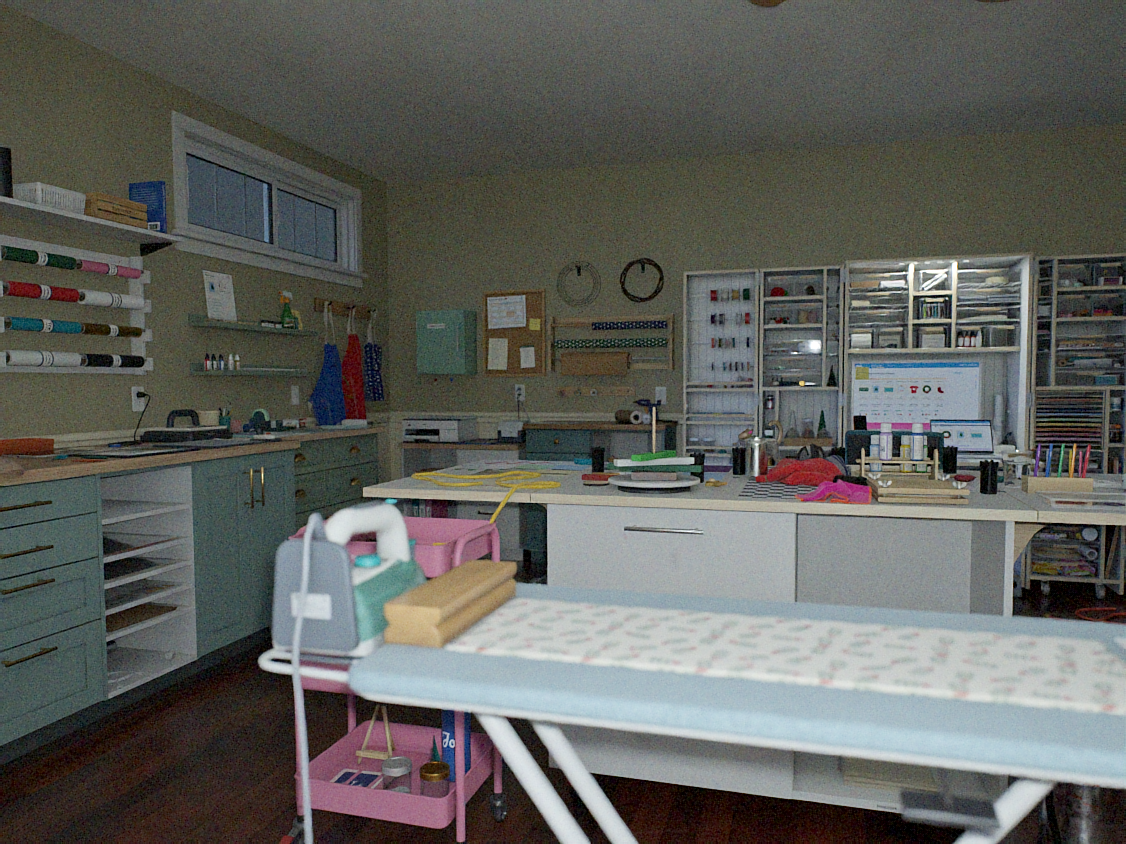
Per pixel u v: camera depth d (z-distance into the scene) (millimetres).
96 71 3575
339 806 1967
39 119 3316
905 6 3218
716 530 2097
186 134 4108
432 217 5917
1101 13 3288
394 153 5228
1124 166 4692
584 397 5670
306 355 5082
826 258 5174
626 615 959
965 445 4453
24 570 2513
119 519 2871
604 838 2106
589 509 2190
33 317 3300
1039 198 4821
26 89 3260
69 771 2487
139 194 3705
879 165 5057
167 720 2862
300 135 4841
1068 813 1791
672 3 3183
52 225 3369
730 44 3571
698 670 772
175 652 3253
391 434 6106
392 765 1992
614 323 5496
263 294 4678
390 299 6047
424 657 823
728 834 2122
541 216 5686
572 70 3858
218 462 3329
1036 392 4415
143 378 3846
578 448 5162
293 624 876
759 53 3670
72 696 2682
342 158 5337
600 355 5518
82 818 2216
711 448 4918
